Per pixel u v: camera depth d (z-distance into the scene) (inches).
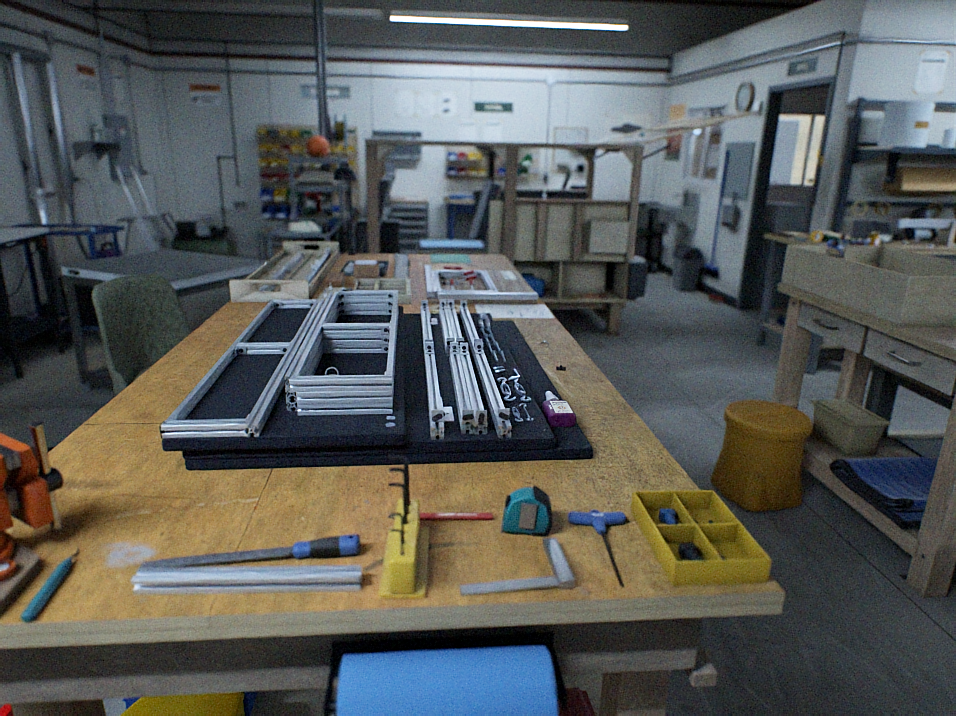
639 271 208.56
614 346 206.08
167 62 302.89
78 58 236.32
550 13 310.96
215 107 310.53
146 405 60.09
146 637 33.65
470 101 319.72
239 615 33.73
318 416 51.32
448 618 34.94
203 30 300.36
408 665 33.91
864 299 100.39
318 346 64.89
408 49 310.35
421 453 49.80
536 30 312.71
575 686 62.92
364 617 34.45
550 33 313.65
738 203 257.79
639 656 39.40
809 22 210.77
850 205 199.86
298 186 227.70
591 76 321.04
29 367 175.73
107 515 42.34
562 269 220.11
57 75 222.29
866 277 99.91
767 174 242.34
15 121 198.66
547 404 56.74
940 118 196.63
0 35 191.76
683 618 38.80
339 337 66.36
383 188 198.31
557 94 322.25
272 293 99.83
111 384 153.58
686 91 306.04
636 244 349.06
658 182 339.91
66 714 40.60
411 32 308.22
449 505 44.40
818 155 200.40
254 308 96.29
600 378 69.83
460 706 32.65
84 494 44.79
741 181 254.35
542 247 204.21
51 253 210.53
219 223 326.95
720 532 40.35
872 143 194.18
